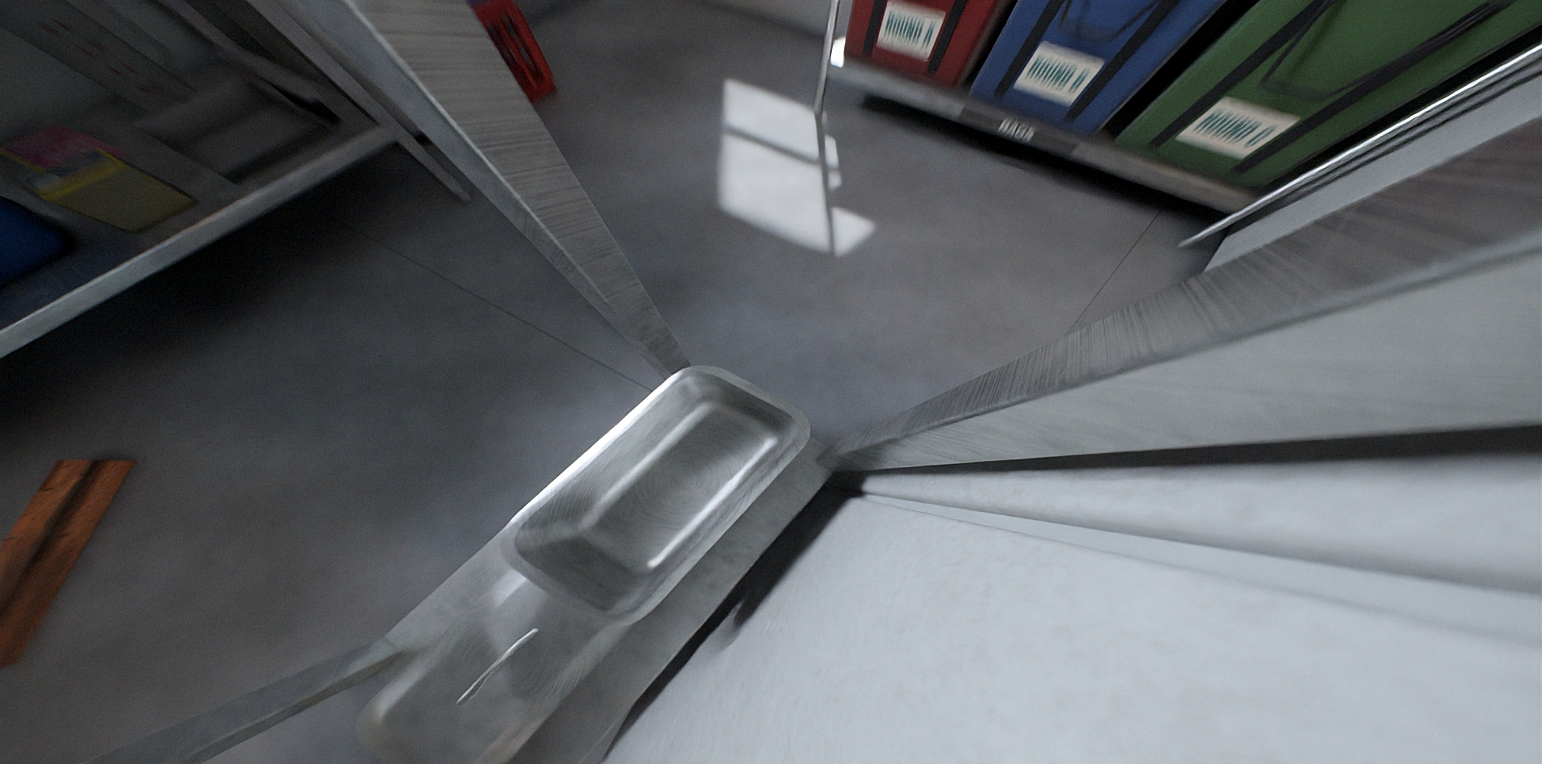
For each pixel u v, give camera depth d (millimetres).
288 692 324
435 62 113
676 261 835
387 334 774
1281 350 54
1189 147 705
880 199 895
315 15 106
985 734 91
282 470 679
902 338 767
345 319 786
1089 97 710
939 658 122
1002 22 752
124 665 577
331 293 809
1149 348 70
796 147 956
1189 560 93
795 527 518
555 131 979
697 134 973
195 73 756
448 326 780
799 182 915
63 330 780
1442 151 514
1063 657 90
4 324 557
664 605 428
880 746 114
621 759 338
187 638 589
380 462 683
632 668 407
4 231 542
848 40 825
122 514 653
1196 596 77
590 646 380
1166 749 64
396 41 105
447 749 352
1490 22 466
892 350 757
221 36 753
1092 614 92
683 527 408
